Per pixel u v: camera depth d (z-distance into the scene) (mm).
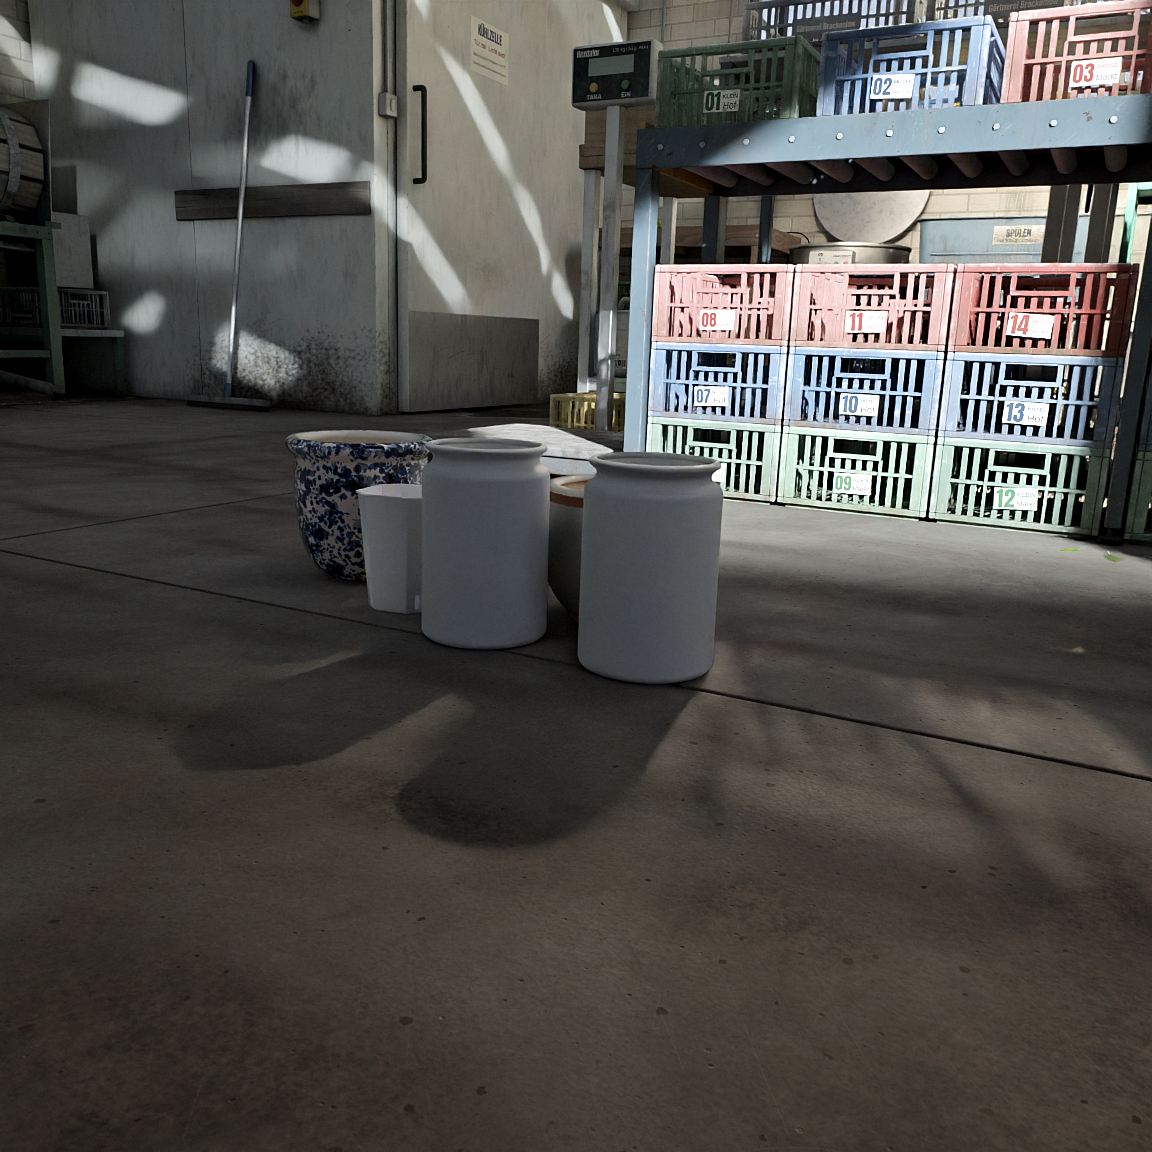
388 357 4129
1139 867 673
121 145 4506
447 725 877
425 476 1078
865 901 620
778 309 2050
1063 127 1742
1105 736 904
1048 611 1339
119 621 1151
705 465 970
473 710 914
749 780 787
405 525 1187
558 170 5100
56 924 568
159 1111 435
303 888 613
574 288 5409
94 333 4490
